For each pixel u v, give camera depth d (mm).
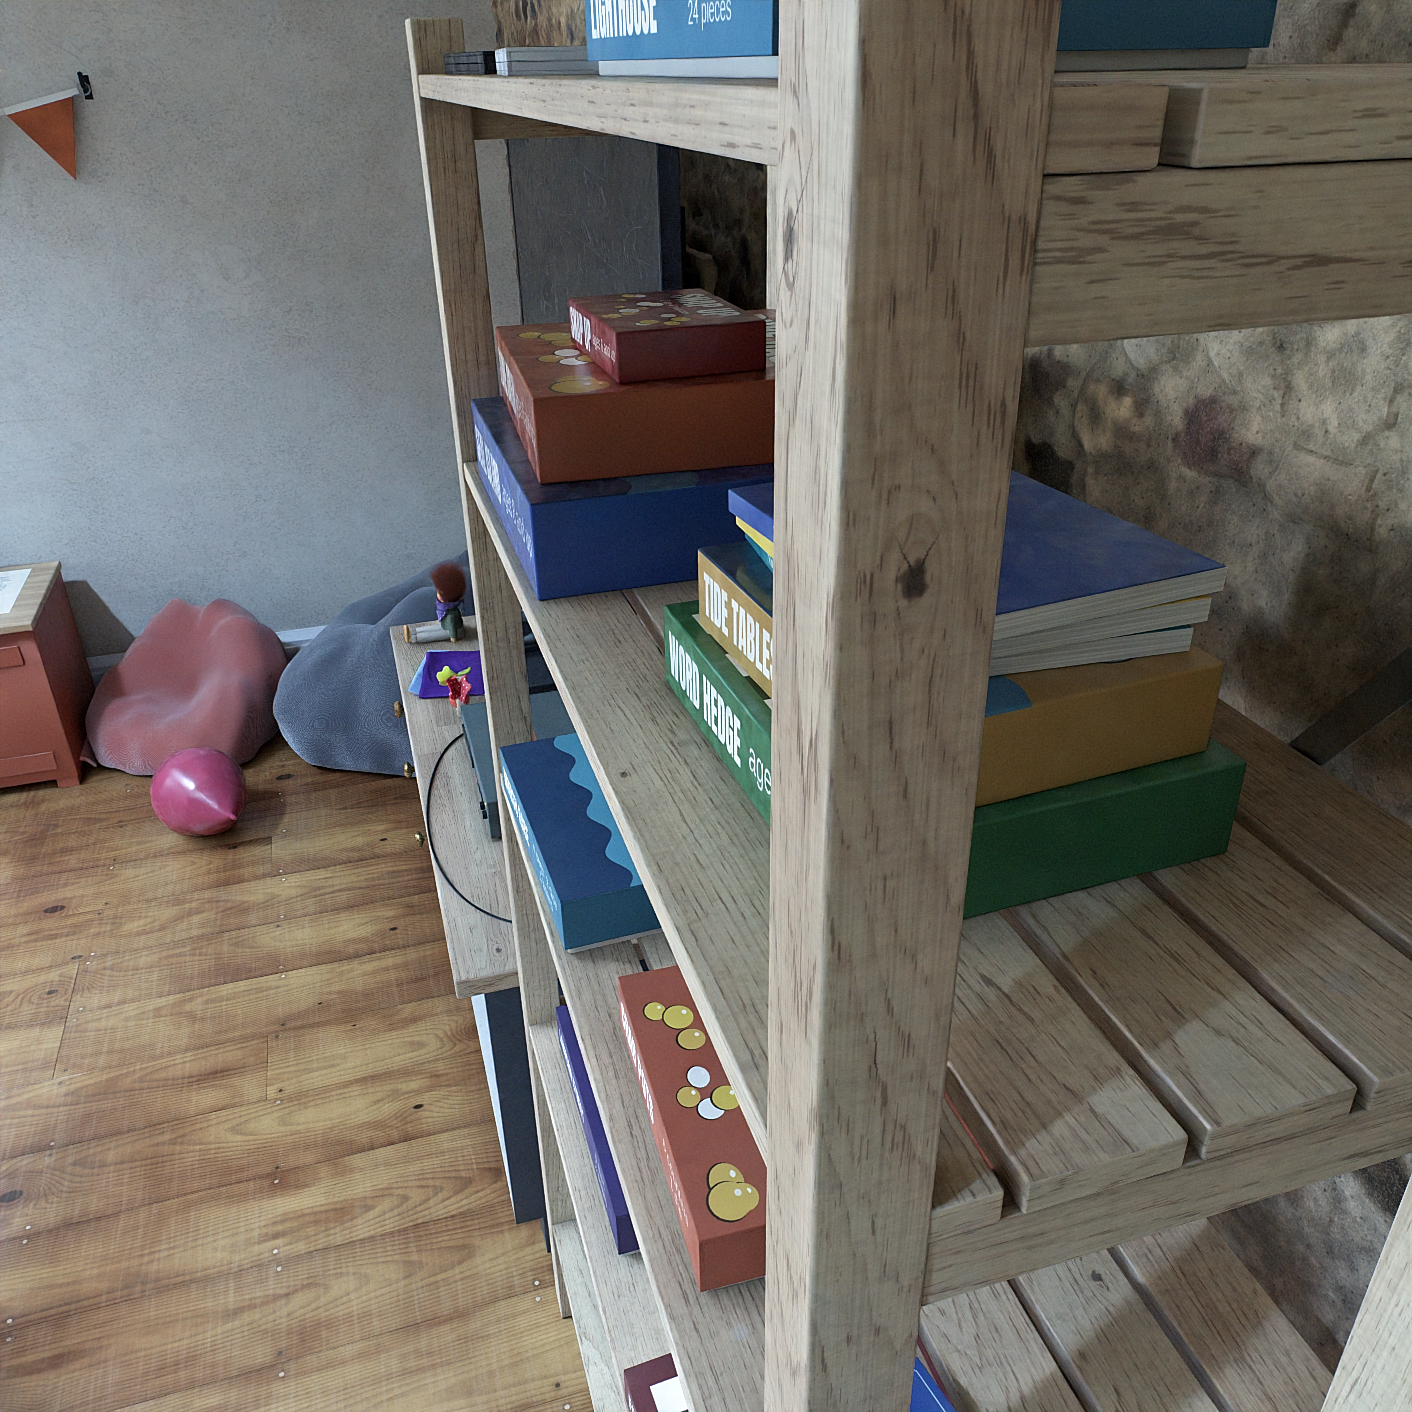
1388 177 261
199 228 2926
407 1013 2261
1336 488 623
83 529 3158
